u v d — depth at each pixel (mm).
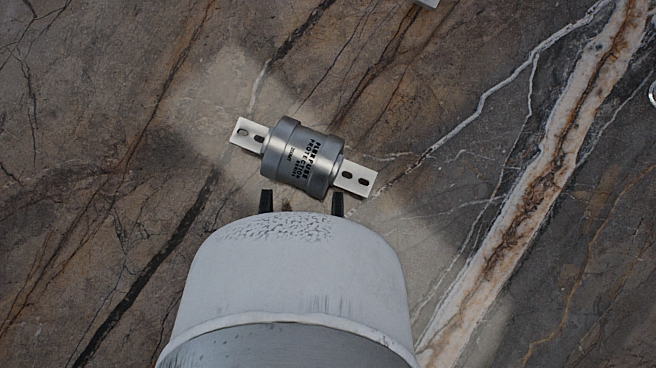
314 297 151
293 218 176
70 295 251
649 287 248
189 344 133
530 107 256
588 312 247
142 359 248
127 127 258
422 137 256
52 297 252
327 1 262
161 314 250
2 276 253
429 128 256
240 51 261
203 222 254
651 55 257
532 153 254
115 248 253
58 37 263
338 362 124
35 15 264
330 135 235
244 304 149
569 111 256
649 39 258
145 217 254
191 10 263
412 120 256
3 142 258
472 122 256
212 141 257
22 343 250
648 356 245
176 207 254
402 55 259
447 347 247
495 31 260
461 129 256
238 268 161
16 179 257
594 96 256
